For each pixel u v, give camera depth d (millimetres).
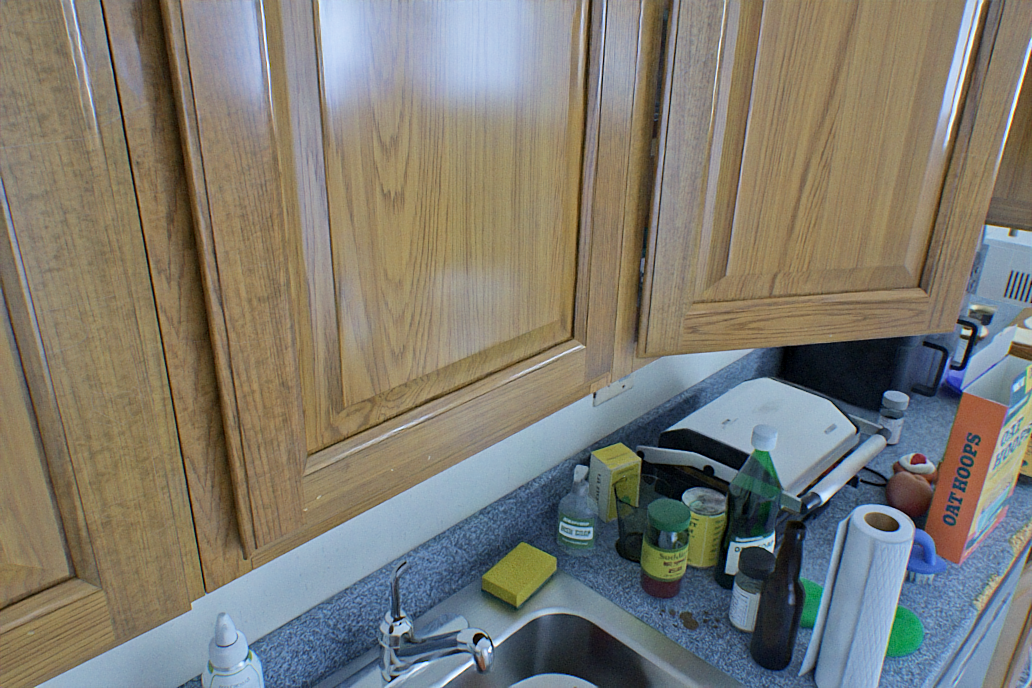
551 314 793
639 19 784
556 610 1292
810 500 1330
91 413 477
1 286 432
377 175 595
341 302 607
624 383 1551
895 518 1059
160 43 480
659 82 1088
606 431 1568
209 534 611
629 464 1463
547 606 1293
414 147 611
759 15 809
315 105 545
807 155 881
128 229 499
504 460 1363
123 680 962
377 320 637
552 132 714
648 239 884
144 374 493
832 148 884
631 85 774
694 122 836
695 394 1743
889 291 985
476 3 611
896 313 993
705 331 944
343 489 665
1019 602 1780
